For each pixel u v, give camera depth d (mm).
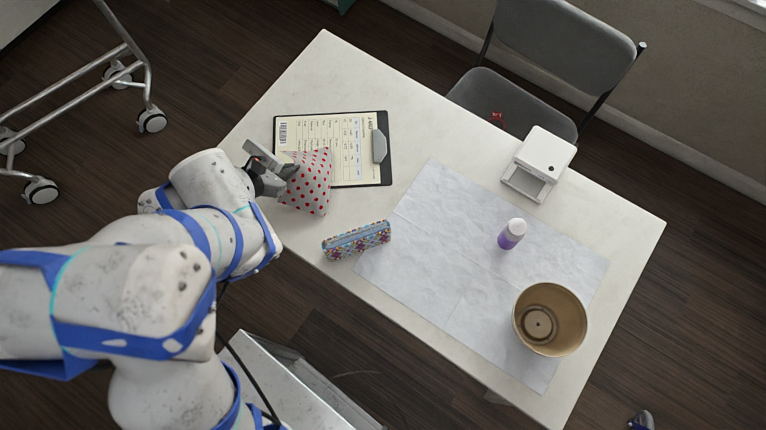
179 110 2208
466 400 1779
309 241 1210
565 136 1651
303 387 1068
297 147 1298
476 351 1117
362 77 1381
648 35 1732
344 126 1320
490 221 1228
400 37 2352
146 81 2014
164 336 388
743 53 1591
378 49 2327
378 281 1174
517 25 1519
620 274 1181
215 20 2385
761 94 1670
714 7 1517
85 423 1754
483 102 1689
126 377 435
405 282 1173
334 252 1130
